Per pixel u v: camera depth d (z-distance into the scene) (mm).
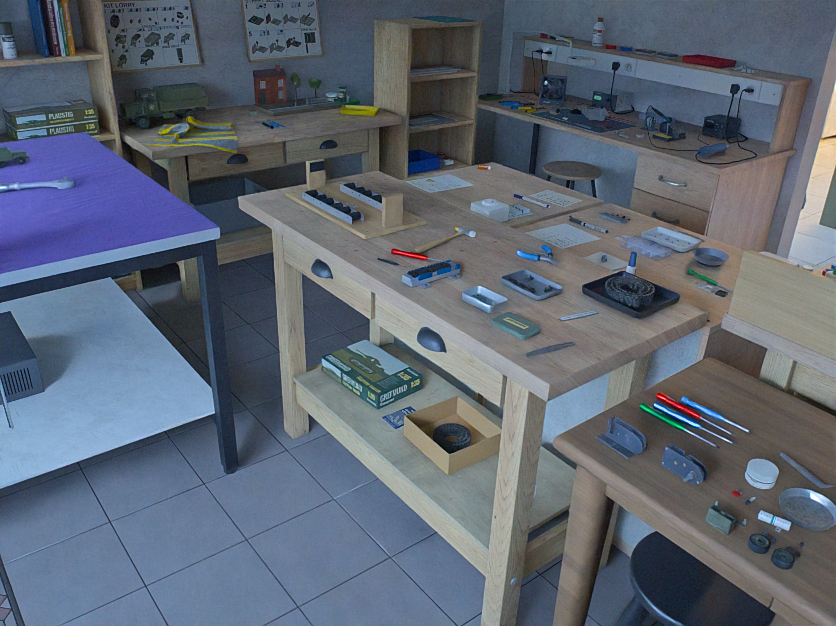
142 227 1977
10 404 2272
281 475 2375
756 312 1566
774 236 3660
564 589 1528
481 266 1815
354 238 1955
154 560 2031
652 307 1595
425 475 2009
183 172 3180
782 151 3398
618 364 1468
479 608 1923
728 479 1268
